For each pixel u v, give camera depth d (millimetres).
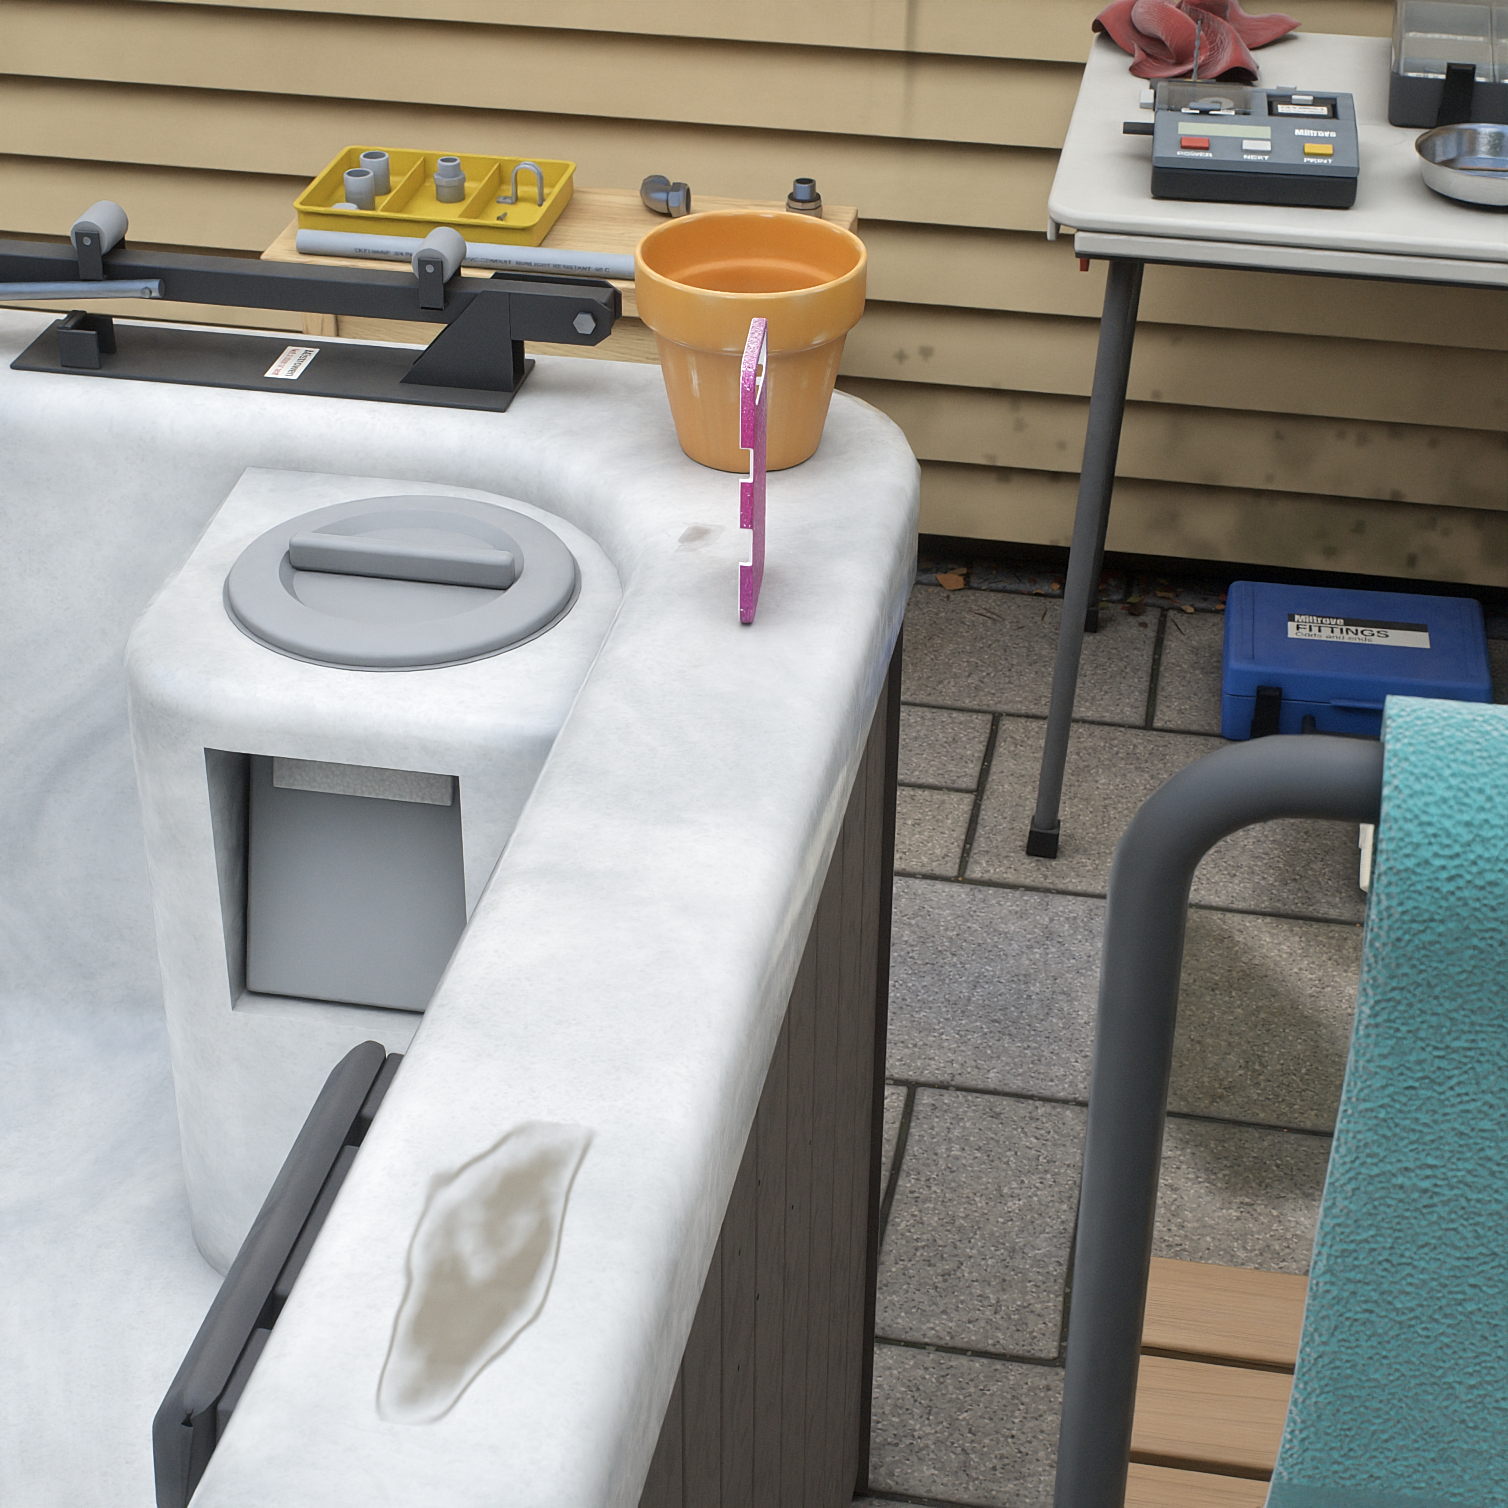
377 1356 1104
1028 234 3364
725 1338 1454
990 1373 2406
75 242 1861
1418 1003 742
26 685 1955
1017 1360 2424
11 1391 1759
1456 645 3279
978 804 3173
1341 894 3023
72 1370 1776
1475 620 3331
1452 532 3452
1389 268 2636
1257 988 2877
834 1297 1949
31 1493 1688
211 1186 1812
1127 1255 831
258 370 1887
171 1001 1759
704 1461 1426
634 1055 1267
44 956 2049
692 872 1392
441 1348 1107
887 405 3504
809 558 1674
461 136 3425
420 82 3393
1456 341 3320
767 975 1354
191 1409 1134
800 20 3270
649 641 1588
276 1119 1755
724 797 1450
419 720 1589
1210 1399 1257
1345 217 2658
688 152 3383
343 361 1901
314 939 1709
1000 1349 2432
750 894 1379
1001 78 3269
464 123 3419
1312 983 2886
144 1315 1818
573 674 1626
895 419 3508
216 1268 1853
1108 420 2808
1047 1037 2806
